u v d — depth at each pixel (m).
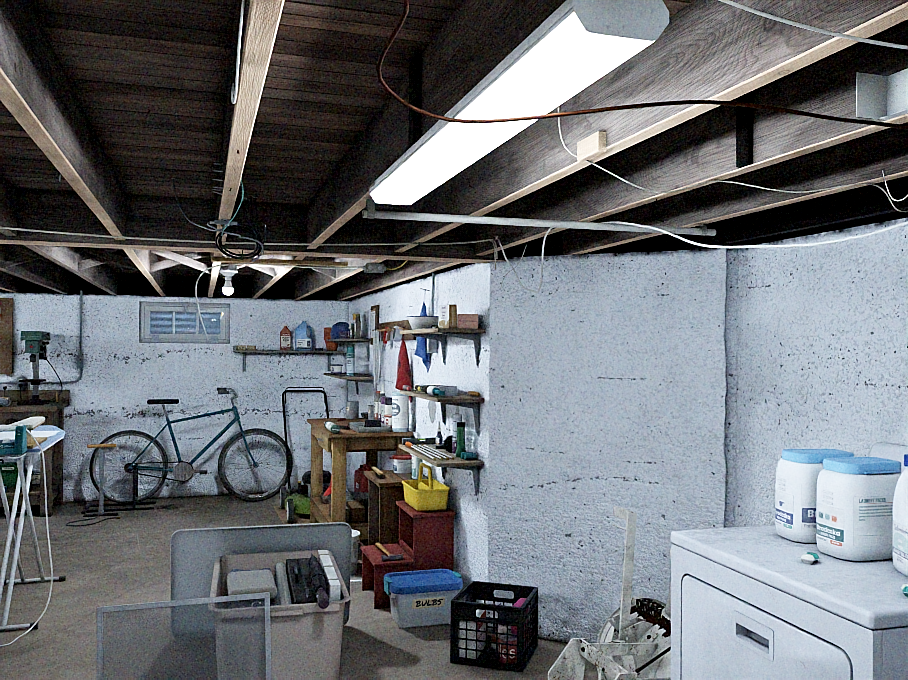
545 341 3.889
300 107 2.169
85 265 4.989
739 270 3.515
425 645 3.794
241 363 7.588
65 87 1.916
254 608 3.029
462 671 3.493
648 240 3.802
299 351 7.498
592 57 1.059
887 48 1.566
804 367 3.137
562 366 3.853
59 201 3.377
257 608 3.053
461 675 3.451
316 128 2.378
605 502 3.765
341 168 2.777
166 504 7.090
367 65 1.843
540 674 3.468
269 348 7.671
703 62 1.454
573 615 3.824
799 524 2.023
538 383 3.899
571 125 1.974
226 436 7.546
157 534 5.968
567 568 3.834
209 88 2.015
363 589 4.635
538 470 3.904
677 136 2.255
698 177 2.156
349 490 7.733
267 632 3.022
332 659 3.155
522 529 3.925
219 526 6.247
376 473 5.001
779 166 2.450
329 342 7.651
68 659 3.591
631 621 3.010
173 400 7.016
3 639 3.828
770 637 1.765
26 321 7.050
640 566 3.694
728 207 2.682
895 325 2.728
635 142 1.743
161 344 7.385
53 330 7.115
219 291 7.633
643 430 3.698
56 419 6.902
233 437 7.183
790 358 3.210
